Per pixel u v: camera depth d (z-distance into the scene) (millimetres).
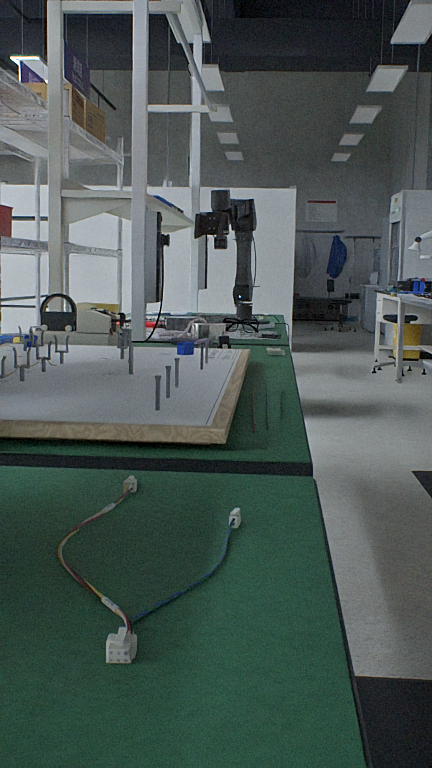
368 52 11052
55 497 867
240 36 11128
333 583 650
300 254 17441
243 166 17388
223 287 5765
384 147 17171
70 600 601
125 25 11203
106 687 478
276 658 518
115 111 17418
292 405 1485
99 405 1248
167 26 11171
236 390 1432
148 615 578
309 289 17598
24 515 803
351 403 6644
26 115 3531
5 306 5638
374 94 17062
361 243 17423
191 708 457
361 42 11043
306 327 15341
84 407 1228
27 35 11296
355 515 3602
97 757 410
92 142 3649
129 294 5810
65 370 1655
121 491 895
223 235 3020
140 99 2589
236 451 1103
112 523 783
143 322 2670
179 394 1372
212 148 17385
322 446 5000
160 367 1736
